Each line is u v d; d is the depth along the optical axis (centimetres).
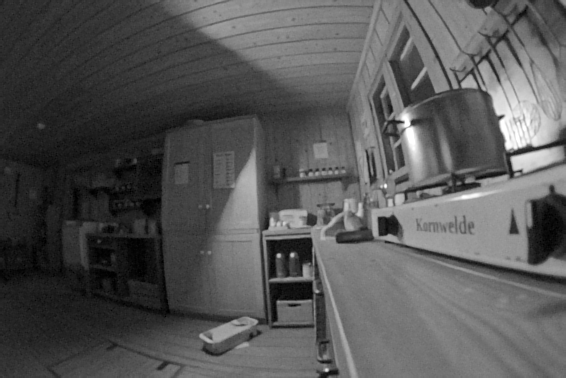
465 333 6.6
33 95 114.0
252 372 101.6
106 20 82.5
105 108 178.2
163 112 211.9
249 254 179.5
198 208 191.7
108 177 270.7
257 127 207.4
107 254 230.7
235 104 216.3
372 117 151.9
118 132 237.3
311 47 139.5
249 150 192.3
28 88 102.4
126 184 253.7
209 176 194.0
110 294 193.4
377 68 121.6
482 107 23.6
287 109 235.2
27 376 36.2
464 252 15.0
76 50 94.4
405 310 11.2
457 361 5.1
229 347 128.9
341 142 231.0
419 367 5.6
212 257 182.6
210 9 98.3
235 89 189.2
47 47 77.5
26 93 106.6
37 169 290.1
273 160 238.5
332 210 201.9
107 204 263.7
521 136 29.7
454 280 13.8
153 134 262.2
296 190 230.0
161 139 264.4
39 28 59.4
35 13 47.5
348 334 9.7
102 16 78.3
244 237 181.6
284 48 140.1
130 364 91.3
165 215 194.9
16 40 54.0
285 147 238.6
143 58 127.2
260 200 196.3
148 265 241.2
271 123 245.5
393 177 109.4
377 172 159.7
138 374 83.6
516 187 9.1
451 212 17.4
